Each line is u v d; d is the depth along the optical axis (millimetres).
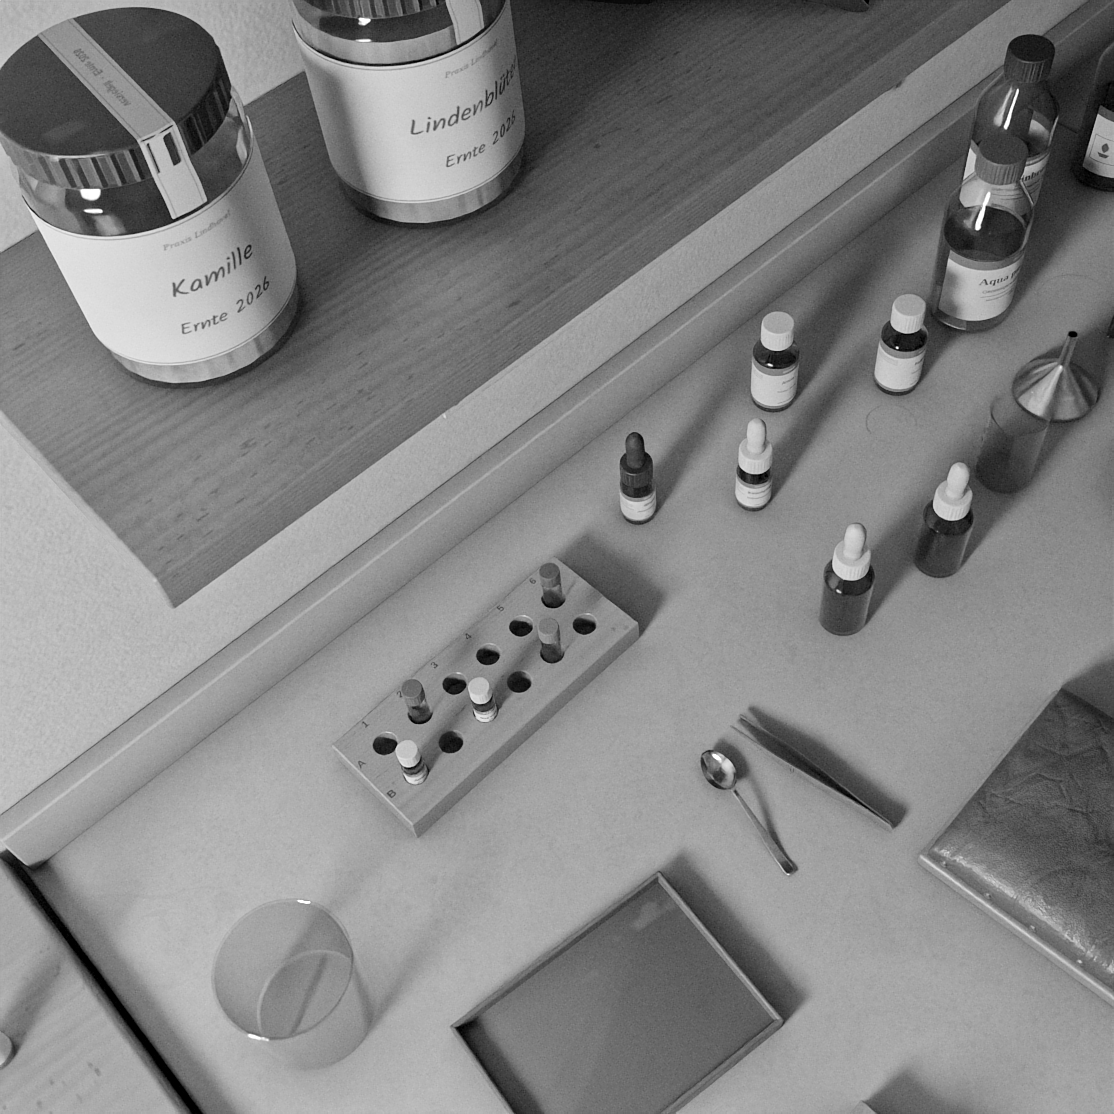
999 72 1152
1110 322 1060
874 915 824
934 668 911
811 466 1009
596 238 588
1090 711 850
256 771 910
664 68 645
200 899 864
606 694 920
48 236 505
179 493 531
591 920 823
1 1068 797
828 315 1087
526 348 581
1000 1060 774
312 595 922
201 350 540
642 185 603
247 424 547
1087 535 957
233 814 894
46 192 519
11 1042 798
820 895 834
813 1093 772
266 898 861
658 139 619
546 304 572
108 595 801
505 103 571
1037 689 896
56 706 829
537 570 952
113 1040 800
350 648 956
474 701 872
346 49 529
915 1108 764
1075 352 1047
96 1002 814
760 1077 779
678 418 1043
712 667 925
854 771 876
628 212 595
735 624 941
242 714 934
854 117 1039
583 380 1005
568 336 963
